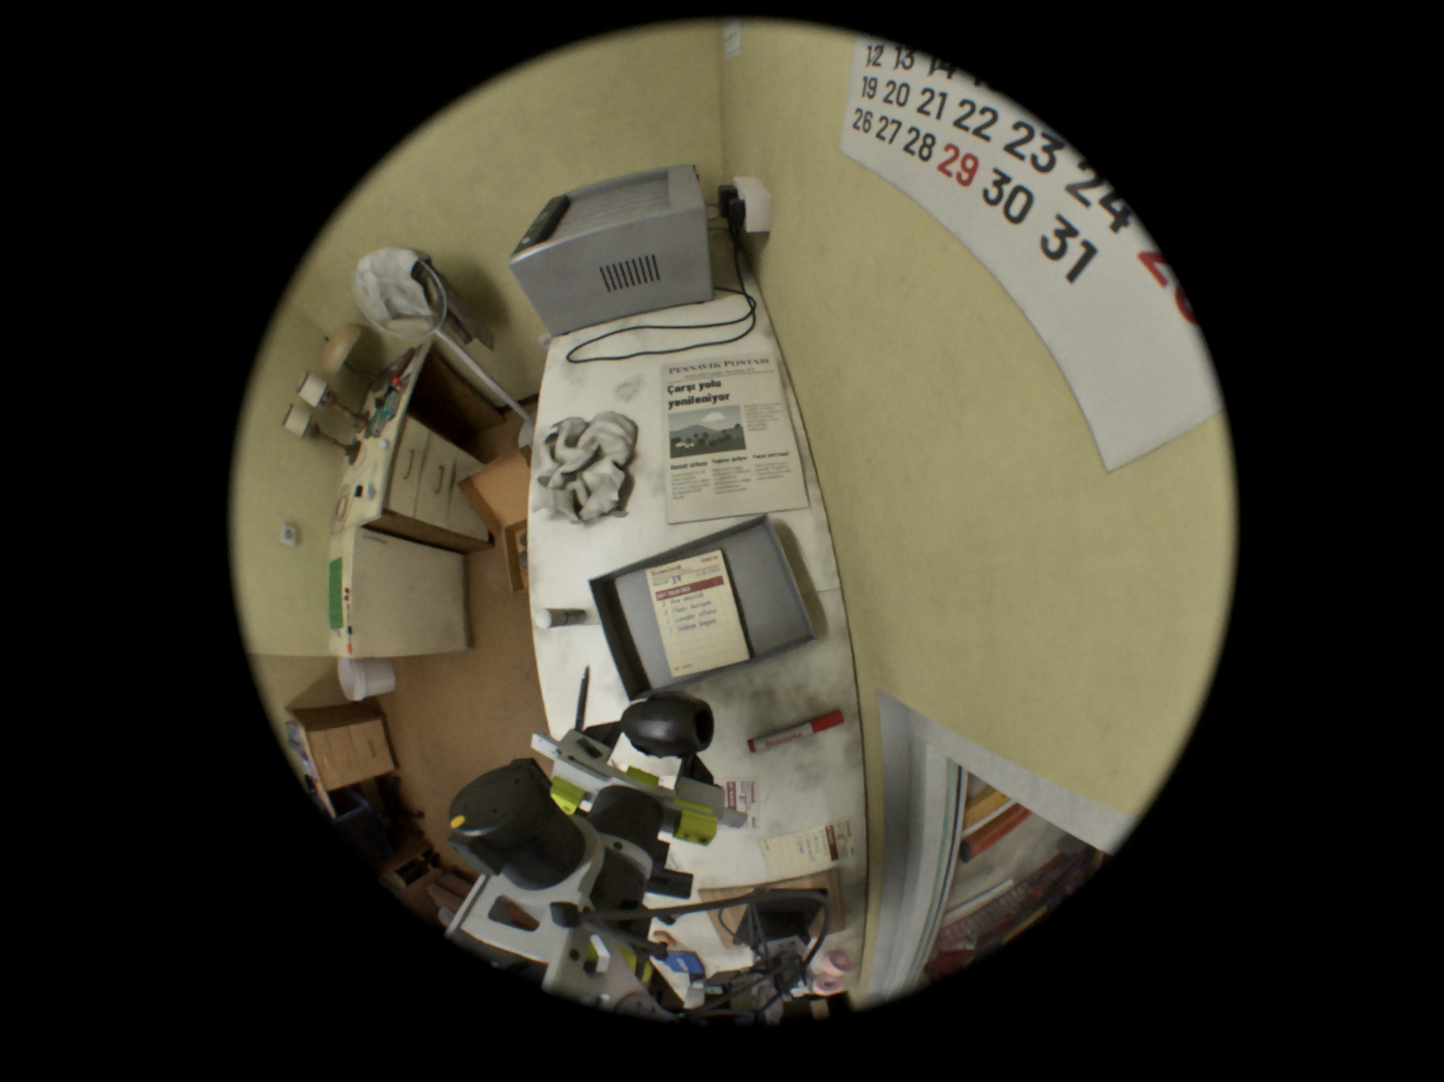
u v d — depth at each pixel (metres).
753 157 0.323
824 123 0.128
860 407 0.281
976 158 0.050
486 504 1.138
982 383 0.125
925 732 0.264
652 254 0.414
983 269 0.092
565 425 0.483
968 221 0.082
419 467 0.833
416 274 0.407
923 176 0.088
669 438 0.468
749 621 0.406
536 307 0.449
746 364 0.500
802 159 0.197
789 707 0.379
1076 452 0.077
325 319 0.363
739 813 0.205
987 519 0.142
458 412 1.250
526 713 1.114
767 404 0.479
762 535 0.433
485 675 1.153
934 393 0.169
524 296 0.871
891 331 0.195
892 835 0.262
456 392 1.115
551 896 0.060
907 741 0.302
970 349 0.125
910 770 0.290
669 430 0.471
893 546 0.264
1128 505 0.054
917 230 0.121
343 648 0.490
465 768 1.003
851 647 0.405
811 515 0.442
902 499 0.237
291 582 0.359
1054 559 0.096
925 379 0.174
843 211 0.185
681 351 0.519
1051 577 0.098
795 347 0.440
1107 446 0.060
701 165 0.555
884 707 0.316
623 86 0.239
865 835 0.314
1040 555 0.105
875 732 0.323
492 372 1.187
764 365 0.499
